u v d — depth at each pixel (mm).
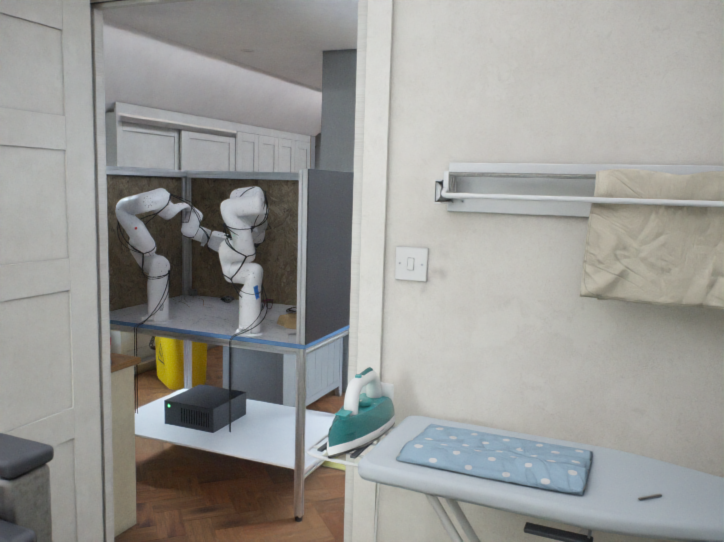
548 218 1563
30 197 1900
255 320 2848
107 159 4581
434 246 1683
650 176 1357
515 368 1634
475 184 1612
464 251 1653
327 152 4526
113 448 2638
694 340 1466
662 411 1508
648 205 1362
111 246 3289
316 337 2818
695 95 1412
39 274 1942
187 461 3439
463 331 1677
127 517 2745
